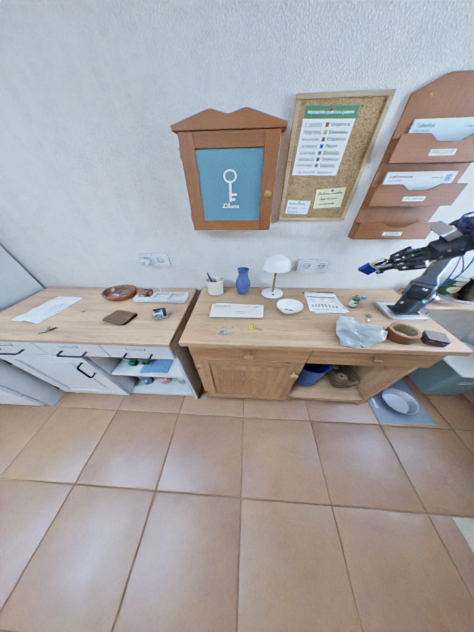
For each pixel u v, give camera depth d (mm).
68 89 555
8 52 511
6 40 497
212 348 770
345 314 828
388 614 640
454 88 508
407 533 786
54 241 932
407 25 448
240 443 1066
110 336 757
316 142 603
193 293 1041
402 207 726
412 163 616
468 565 719
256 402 1262
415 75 501
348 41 468
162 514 842
